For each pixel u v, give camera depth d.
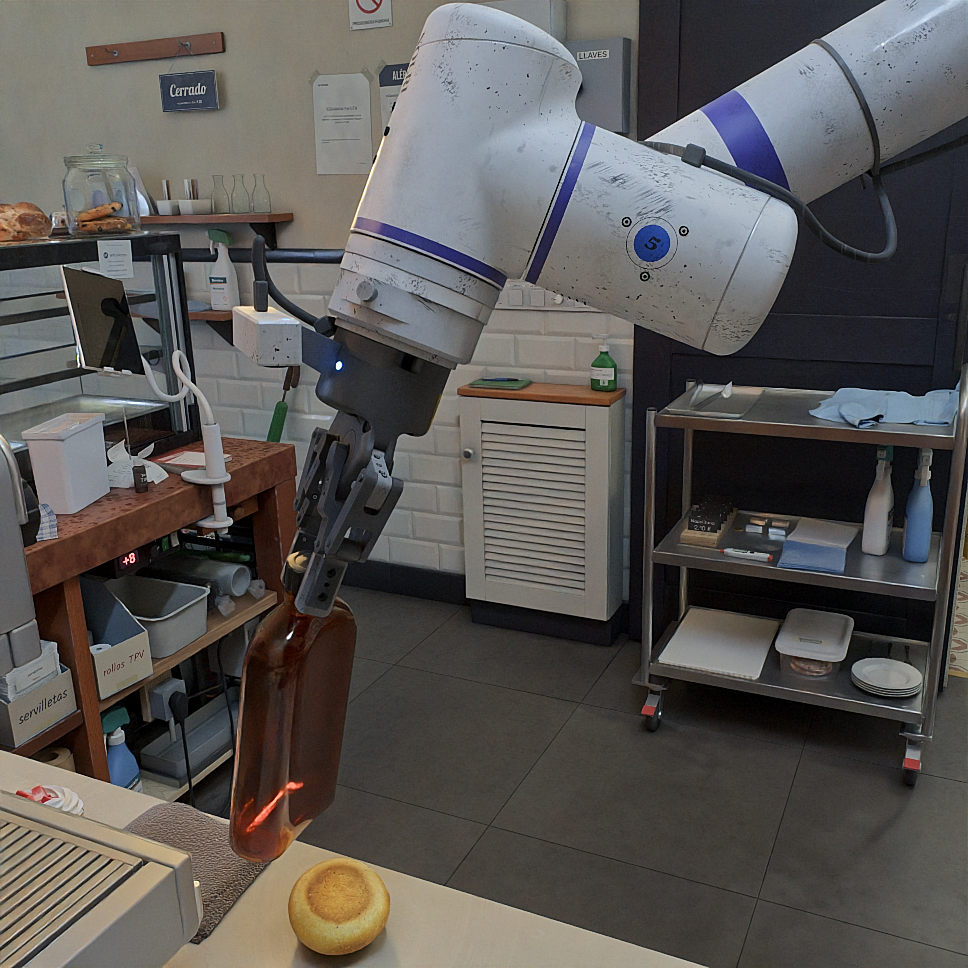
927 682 2.276
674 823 2.246
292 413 3.539
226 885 0.774
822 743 2.544
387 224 0.567
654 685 2.578
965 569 3.622
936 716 2.655
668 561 2.465
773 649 2.640
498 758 2.520
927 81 0.661
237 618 2.267
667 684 2.596
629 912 1.978
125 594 2.266
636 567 3.052
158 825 0.827
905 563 2.375
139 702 2.524
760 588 2.908
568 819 2.271
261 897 0.770
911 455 2.626
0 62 3.674
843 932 1.911
